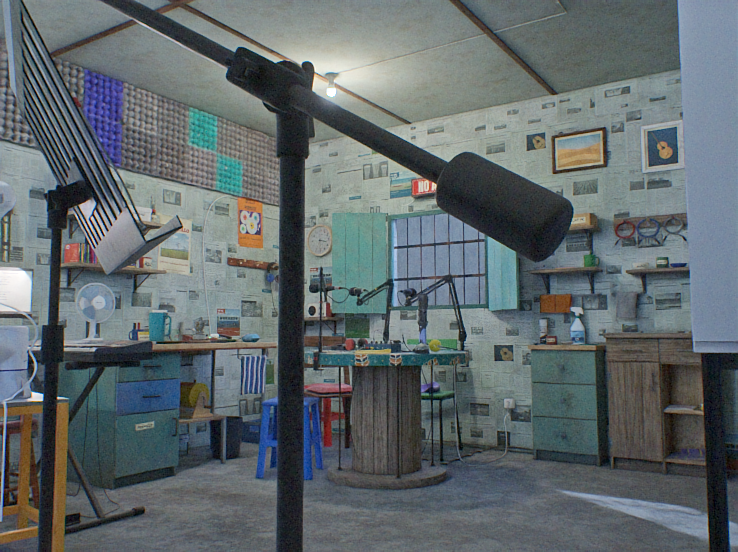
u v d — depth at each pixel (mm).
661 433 4064
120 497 3523
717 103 1261
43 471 785
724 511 1223
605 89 4662
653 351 4121
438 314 5264
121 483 3778
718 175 1252
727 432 4105
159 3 3518
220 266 5333
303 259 493
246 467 4308
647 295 4417
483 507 3303
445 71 4440
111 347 2945
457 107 5147
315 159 6064
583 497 3500
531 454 4746
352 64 4321
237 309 5468
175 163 4964
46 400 792
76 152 772
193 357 5053
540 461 4486
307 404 4000
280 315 486
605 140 4623
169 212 4929
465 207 370
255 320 5638
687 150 1285
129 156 4619
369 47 4065
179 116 5014
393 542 2753
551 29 3830
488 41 3985
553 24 3768
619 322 4503
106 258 945
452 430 5128
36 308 4044
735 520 3064
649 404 4112
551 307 4688
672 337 4049
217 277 5299
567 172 4771
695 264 1263
